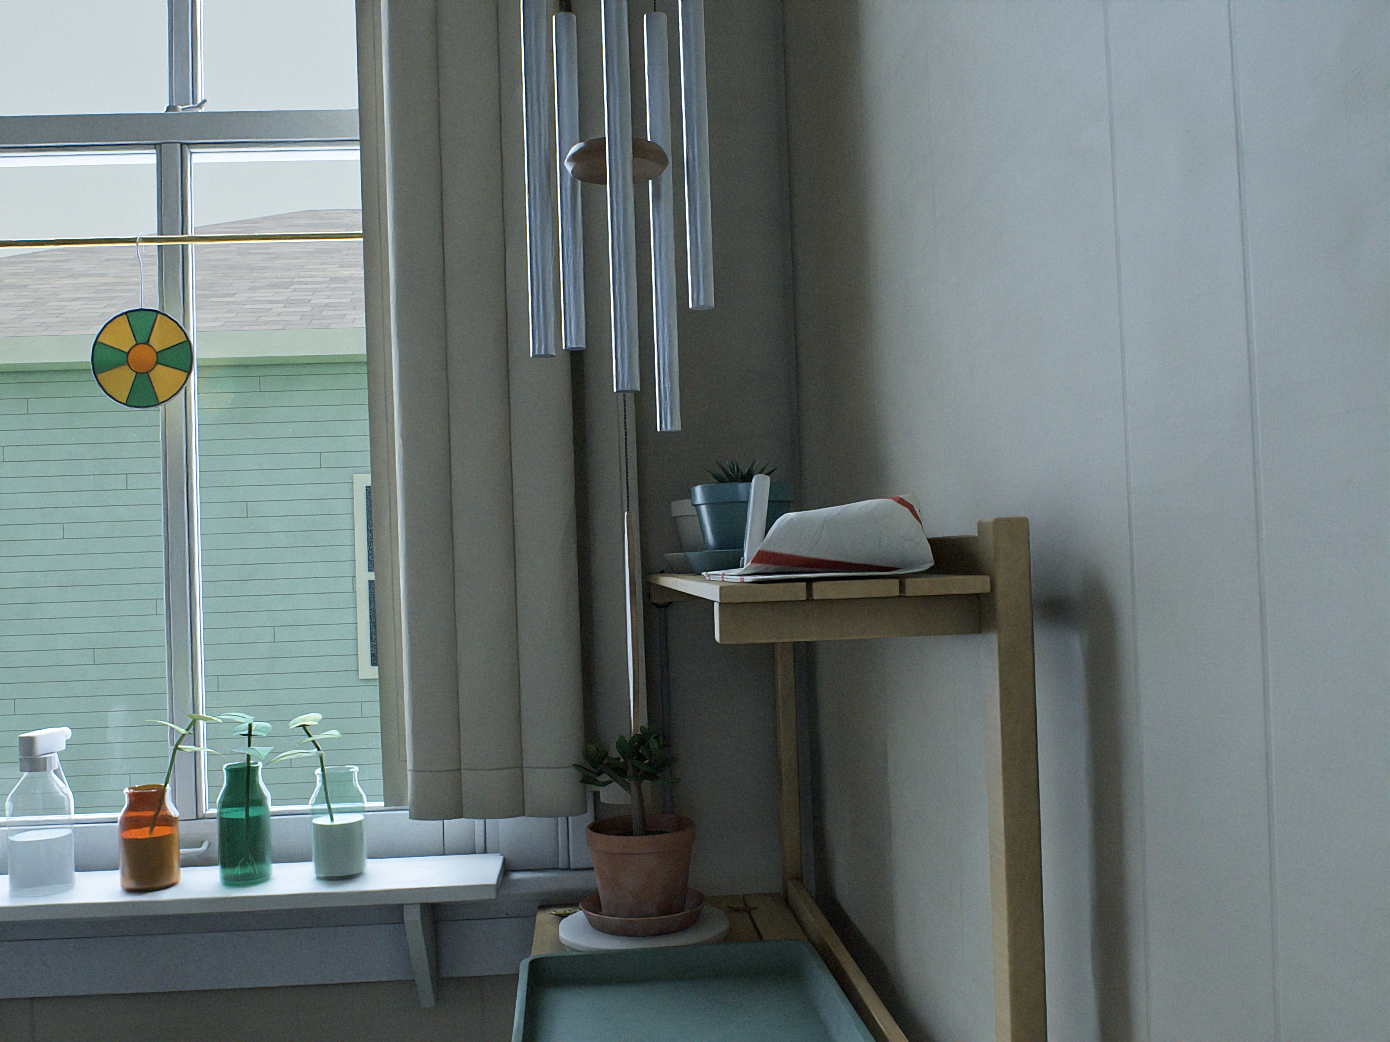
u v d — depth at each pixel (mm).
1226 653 500
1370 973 409
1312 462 435
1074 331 645
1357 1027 416
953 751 889
